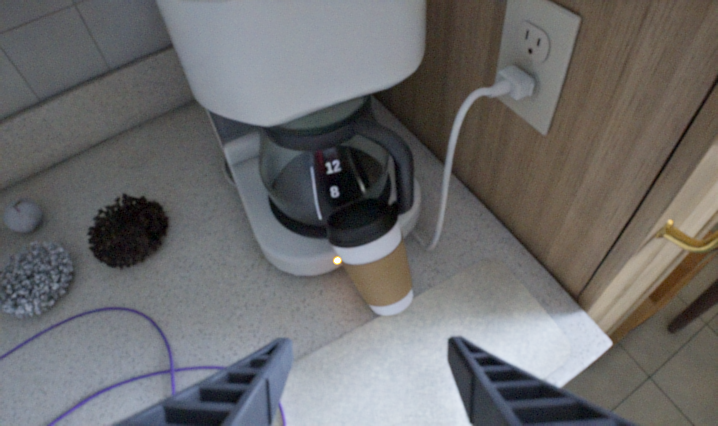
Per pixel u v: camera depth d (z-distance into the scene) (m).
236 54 0.254
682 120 0.252
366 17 0.268
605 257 0.386
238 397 0.106
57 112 0.574
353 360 0.418
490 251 0.484
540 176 0.410
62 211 0.567
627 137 0.298
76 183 0.598
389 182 0.497
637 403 1.183
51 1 0.487
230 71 0.266
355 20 0.267
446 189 0.410
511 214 0.485
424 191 0.541
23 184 0.608
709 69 0.222
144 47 0.595
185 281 0.487
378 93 0.648
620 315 0.779
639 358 1.262
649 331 1.310
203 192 0.566
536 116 0.369
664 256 0.519
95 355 0.438
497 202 0.500
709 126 0.239
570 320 0.428
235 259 0.501
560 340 0.413
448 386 0.397
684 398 1.174
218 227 0.530
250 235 0.520
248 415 0.097
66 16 0.508
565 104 0.339
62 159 0.627
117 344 0.445
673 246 0.504
